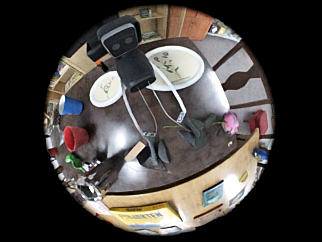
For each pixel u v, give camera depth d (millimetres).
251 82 1061
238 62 1067
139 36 72
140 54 111
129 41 67
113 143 289
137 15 527
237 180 275
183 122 114
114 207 267
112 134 289
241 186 274
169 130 290
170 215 229
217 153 289
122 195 279
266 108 1053
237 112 1046
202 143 263
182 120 115
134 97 292
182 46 297
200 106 292
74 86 293
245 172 273
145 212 229
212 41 1072
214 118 259
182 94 292
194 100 292
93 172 142
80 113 290
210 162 288
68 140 211
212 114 263
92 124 290
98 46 89
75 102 237
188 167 288
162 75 125
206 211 271
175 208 273
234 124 212
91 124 290
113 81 283
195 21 575
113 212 227
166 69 285
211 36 1077
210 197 260
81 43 56
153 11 515
